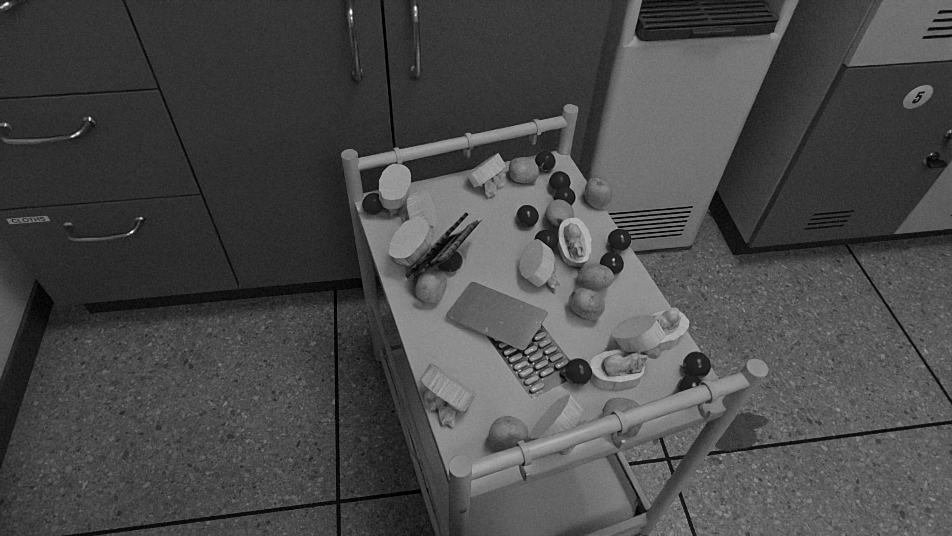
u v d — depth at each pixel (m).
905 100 1.277
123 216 1.226
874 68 1.206
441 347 0.895
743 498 1.281
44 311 1.488
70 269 1.313
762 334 1.528
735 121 1.360
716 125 1.361
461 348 0.894
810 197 1.467
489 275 0.977
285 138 1.141
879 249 1.708
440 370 0.831
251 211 1.261
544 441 0.731
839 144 1.348
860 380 1.456
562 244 0.977
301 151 1.167
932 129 1.353
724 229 1.712
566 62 1.102
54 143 1.083
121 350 1.457
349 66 1.050
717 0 1.213
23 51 0.956
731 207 1.646
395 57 1.049
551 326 0.921
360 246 1.153
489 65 1.085
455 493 0.727
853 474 1.318
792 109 1.363
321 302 1.555
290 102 1.086
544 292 0.959
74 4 0.915
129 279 1.360
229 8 0.950
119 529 1.215
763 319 1.556
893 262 1.680
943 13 1.133
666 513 1.259
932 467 1.331
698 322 1.545
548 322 0.925
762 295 1.602
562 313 0.936
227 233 1.298
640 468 1.314
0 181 1.126
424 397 0.835
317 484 1.277
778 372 1.464
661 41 1.188
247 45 0.998
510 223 1.045
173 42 0.978
